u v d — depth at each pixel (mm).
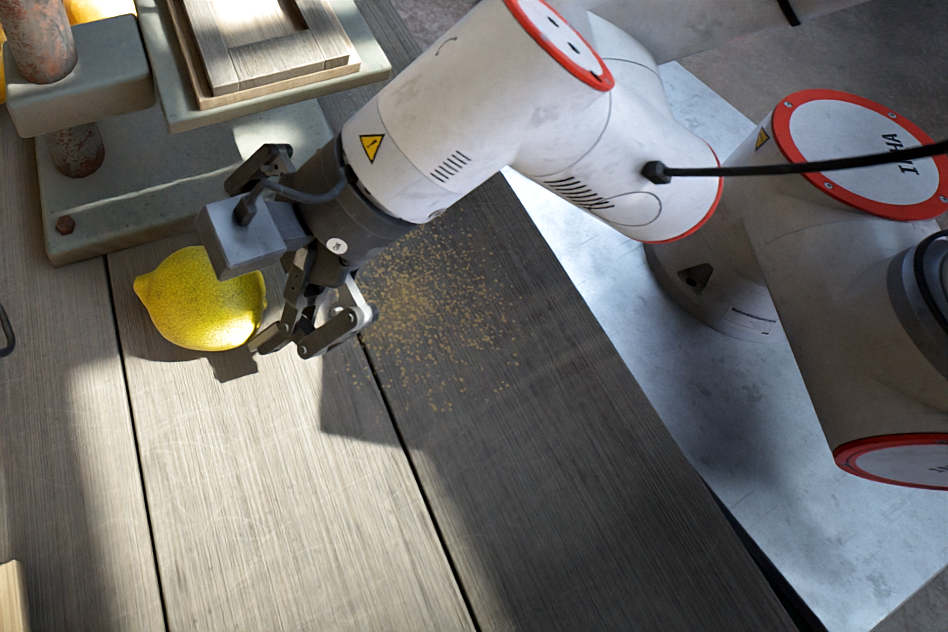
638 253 693
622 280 675
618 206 398
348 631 411
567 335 520
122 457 480
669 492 450
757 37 1687
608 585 419
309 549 439
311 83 488
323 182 435
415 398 496
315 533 445
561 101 354
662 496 448
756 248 556
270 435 485
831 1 394
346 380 507
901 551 523
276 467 471
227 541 444
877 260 477
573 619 409
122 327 542
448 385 500
